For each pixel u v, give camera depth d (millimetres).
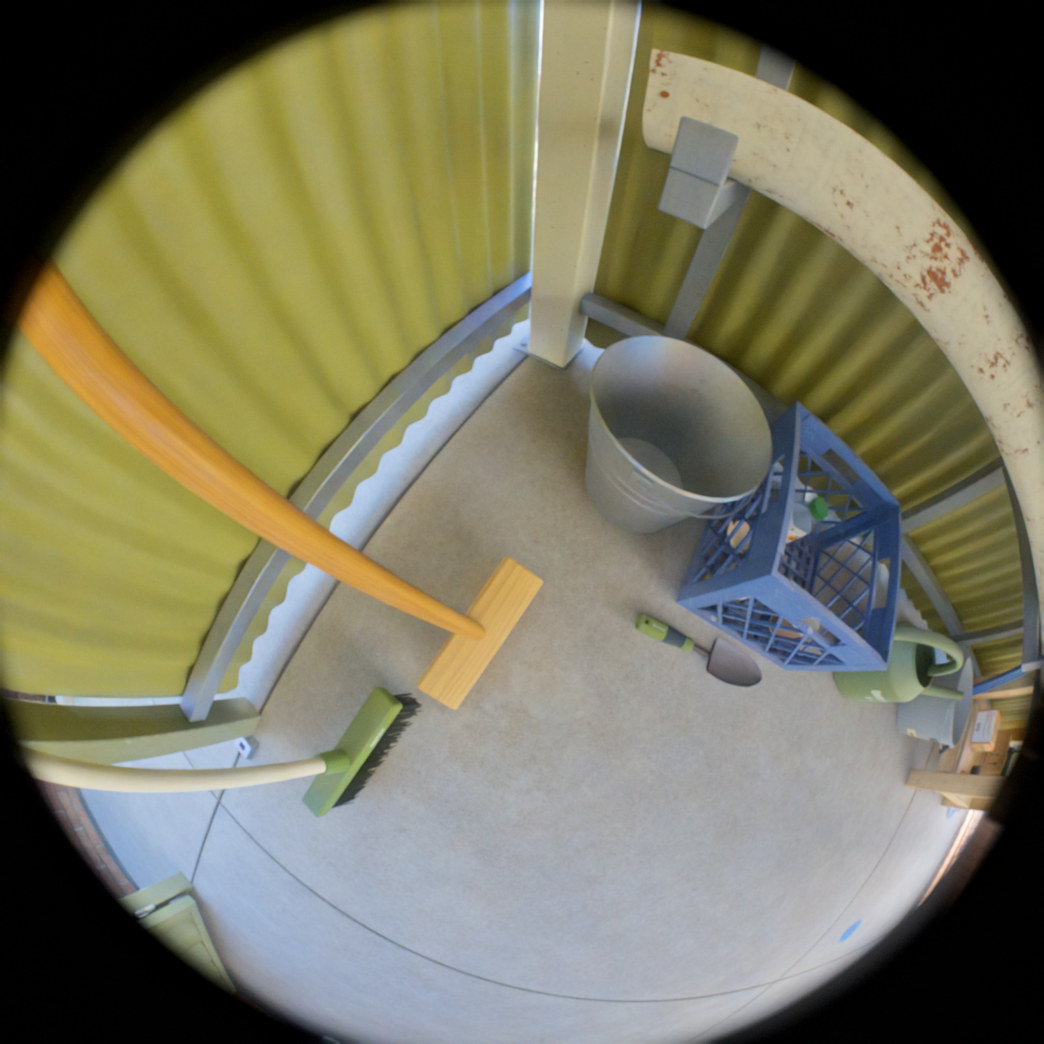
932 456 272
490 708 517
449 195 297
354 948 272
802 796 417
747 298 384
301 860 372
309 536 166
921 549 399
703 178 82
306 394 351
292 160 120
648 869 397
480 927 344
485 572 590
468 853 420
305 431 398
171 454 81
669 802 451
